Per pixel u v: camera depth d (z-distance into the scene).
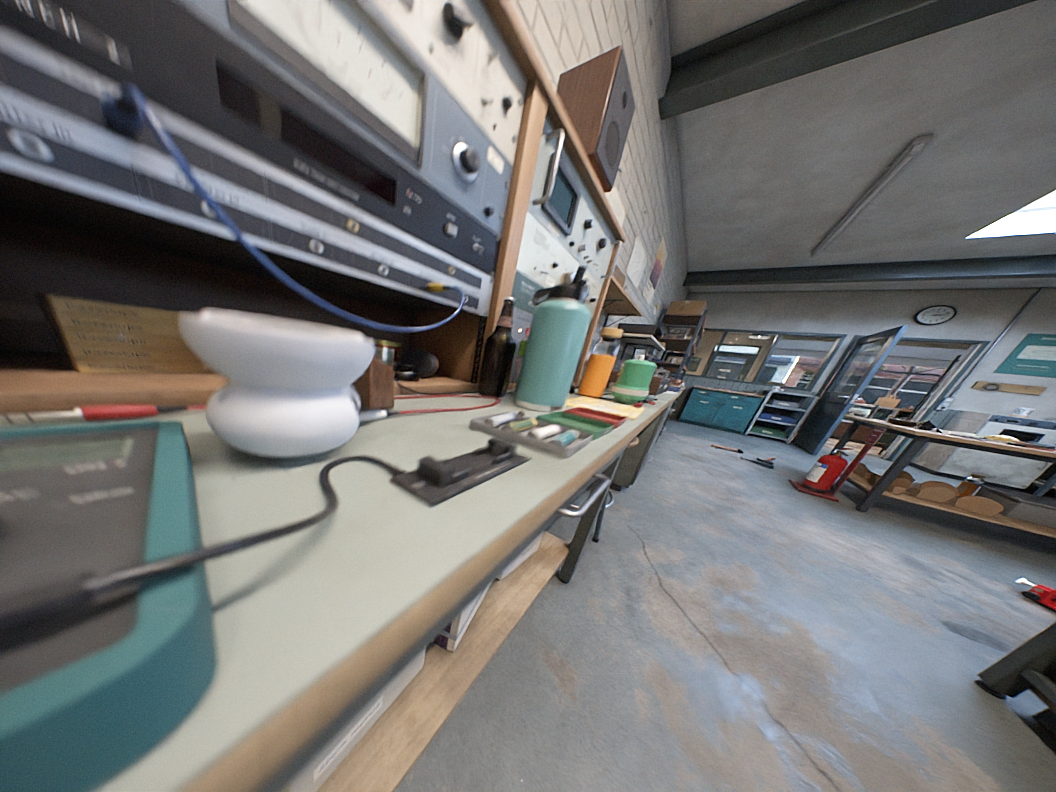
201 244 0.266
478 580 0.121
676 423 4.257
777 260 2.966
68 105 0.158
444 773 0.452
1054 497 2.810
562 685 0.597
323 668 0.065
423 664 0.485
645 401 0.751
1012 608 1.040
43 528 0.067
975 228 2.051
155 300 0.348
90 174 0.171
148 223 0.222
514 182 0.431
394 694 0.429
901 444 3.491
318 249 0.275
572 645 0.685
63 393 0.186
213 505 0.116
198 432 0.185
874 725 0.600
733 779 0.489
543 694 0.576
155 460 0.099
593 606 0.804
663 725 0.552
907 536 1.513
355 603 0.082
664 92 1.289
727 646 0.737
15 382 0.191
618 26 0.885
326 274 0.328
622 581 0.915
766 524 1.435
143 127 0.178
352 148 0.265
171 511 0.075
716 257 3.088
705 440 3.300
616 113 0.679
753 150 1.636
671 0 1.033
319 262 0.277
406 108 0.294
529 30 0.652
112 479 0.089
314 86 0.229
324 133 0.249
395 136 0.290
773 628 0.812
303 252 0.265
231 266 0.358
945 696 0.682
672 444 2.884
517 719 0.531
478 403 0.424
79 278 0.303
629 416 0.481
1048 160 1.455
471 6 0.300
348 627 0.075
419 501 0.139
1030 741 0.610
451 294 0.421
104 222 0.236
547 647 0.672
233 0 0.186
